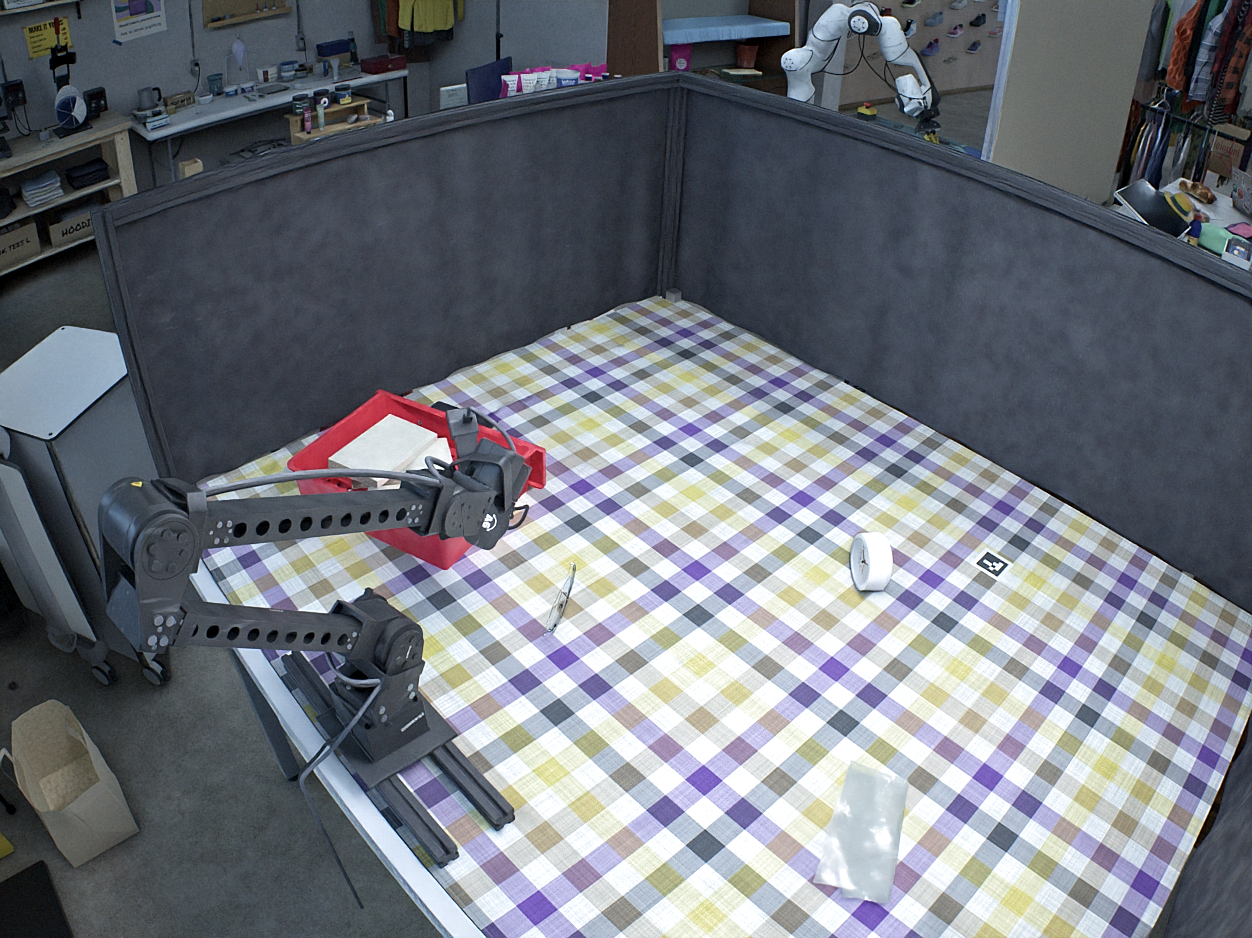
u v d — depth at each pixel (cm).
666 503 151.5
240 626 77.6
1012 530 147.9
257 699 177.6
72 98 397.3
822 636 127.3
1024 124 224.7
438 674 119.1
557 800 103.6
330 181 141.5
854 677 120.9
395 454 144.0
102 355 193.5
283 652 120.3
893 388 177.7
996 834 98.6
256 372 149.6
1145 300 128.4
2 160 376.1
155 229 123.0
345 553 138.1
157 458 138.0
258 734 208.8
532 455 151.0
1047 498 155.7
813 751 110.4
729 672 121.5
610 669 121.4
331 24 541.0
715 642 126.1
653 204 200.8
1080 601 133.2
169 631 67.1
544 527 145.4
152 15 446.2
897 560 141.2
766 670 121.9
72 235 433.3
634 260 206.6
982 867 94.8
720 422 172.3
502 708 115.0
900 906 91.1
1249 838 76.0
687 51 501.0
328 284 151.8
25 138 413.0
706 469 159.8
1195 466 131.2
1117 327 134.6
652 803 103.7
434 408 161.1
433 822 96.7
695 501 152.2
